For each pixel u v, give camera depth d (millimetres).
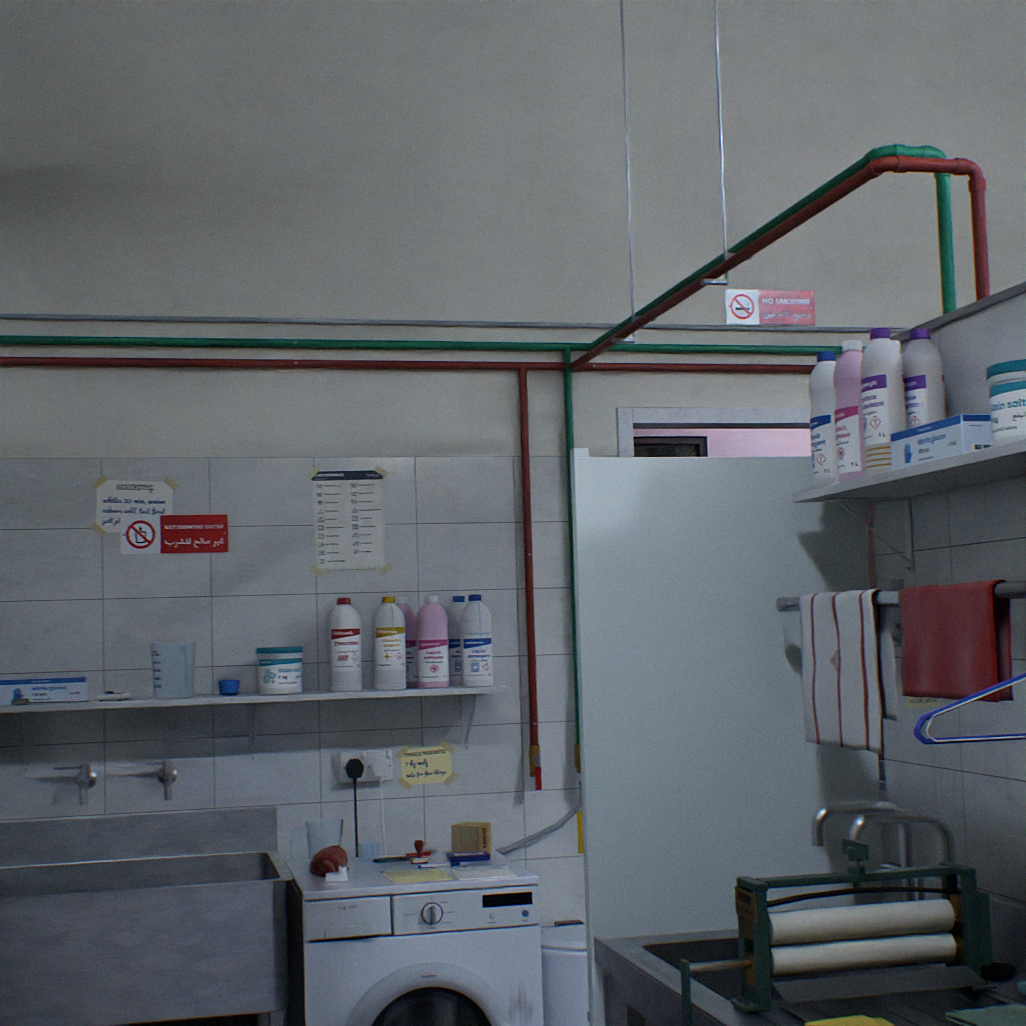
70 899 3709
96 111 4467
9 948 3669
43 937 3688
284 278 4553
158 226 4481
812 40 5009
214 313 4497
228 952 3782
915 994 2367
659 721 2951
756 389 4866
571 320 4745
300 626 4481
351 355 4580
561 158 4780
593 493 2958
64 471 4365
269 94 4587
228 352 4498
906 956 2358
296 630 4478
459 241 4684
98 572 4364
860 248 4988
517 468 4668
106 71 4482
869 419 2693
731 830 2967
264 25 4600
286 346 4501
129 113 4488
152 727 4364
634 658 2950
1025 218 5135
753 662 3004
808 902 2990
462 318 4666
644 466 2986
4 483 4326
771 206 4928
